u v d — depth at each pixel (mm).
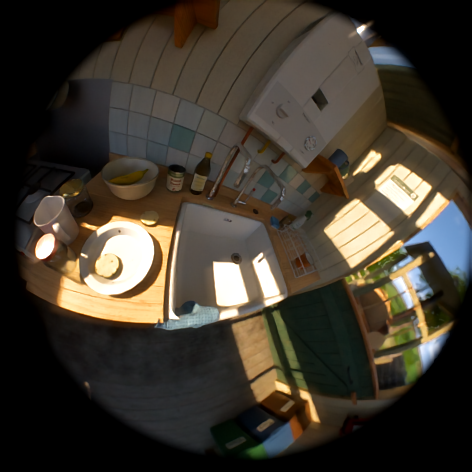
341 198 661
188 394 306
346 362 305
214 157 452
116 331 358
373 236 449
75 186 109
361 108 270
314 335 589
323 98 195
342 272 574
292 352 662
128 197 246
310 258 598
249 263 726
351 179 518
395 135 273
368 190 493
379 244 411
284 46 119
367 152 477
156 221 309
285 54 118
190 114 286
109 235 191
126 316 135
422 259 398
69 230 97
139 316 153
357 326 384
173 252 311
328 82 145
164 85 178
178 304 367
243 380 548
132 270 198
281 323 855
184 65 147
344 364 306
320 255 741
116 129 209
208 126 340
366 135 396
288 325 795
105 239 181
